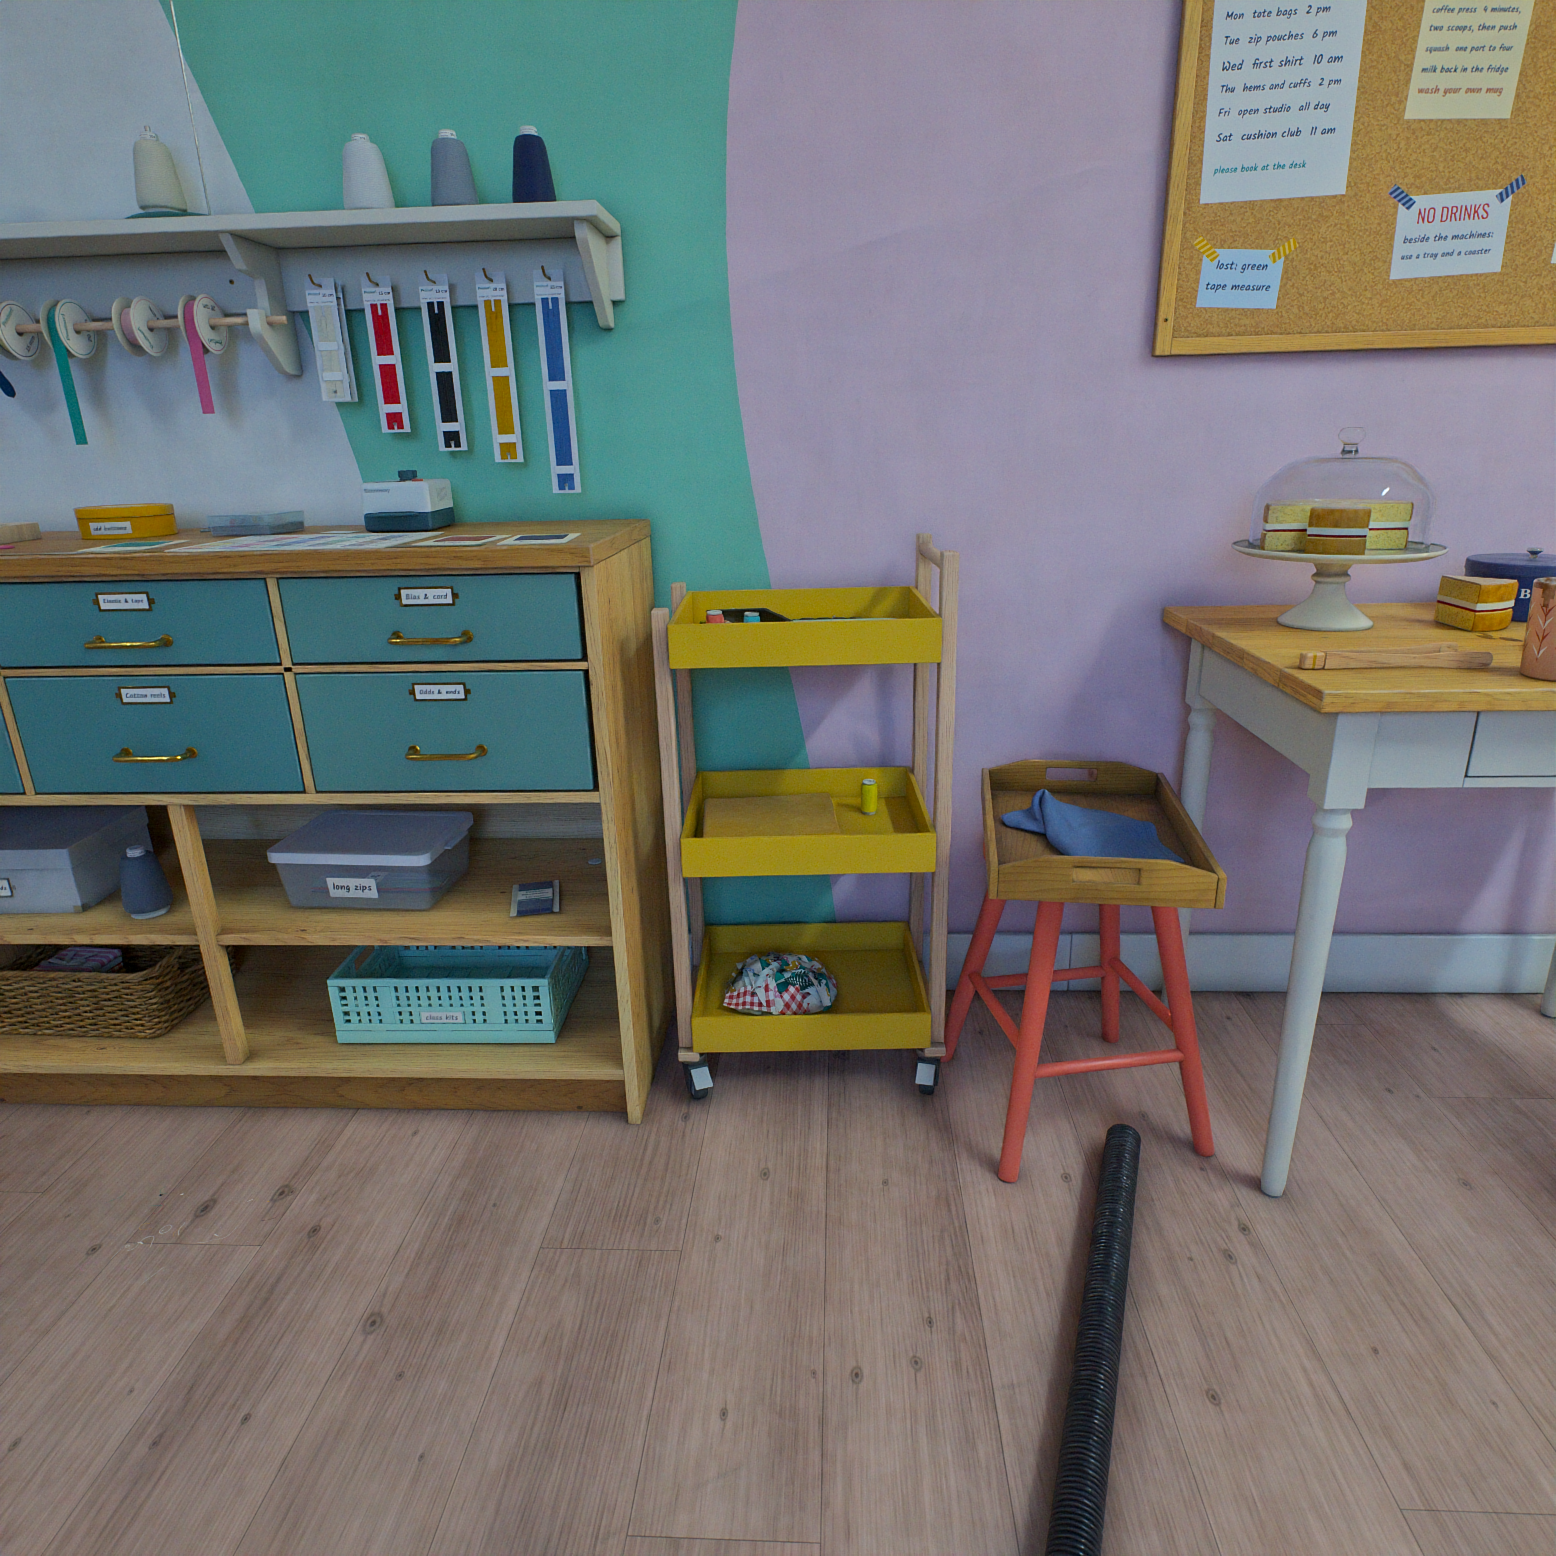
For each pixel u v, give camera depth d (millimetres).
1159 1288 1287
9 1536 1027
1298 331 1579
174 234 1490
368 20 1522
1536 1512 1013
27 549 1449
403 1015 1655
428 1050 1655
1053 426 1654
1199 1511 1022
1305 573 1708
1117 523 1698
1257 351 1585
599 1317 1266
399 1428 1130
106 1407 1164
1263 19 1451
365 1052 1654
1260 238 1541
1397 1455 1072
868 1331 1236
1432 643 1277
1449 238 1527
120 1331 1264
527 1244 1384
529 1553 999
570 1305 1285
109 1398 1175
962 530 1715
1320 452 1645
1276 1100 1388
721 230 1588
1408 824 1841
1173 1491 1041
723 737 1857
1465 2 1432
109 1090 1692
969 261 1583
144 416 1727
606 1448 1101
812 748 1855
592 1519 1029
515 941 1538
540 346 1595
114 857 1730
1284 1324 1231
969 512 1705
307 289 1587
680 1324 1253
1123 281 1581
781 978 1741
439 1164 1542
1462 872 1865
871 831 1681
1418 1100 1629
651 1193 1472
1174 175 1513
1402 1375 1161
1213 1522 1011
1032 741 1828
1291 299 1565
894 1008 1739
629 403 1678
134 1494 1066
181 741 1446
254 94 1562
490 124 1558
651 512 1734
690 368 1656
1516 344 1564
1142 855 1421
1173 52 1480
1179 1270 1314
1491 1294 1265
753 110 1533
